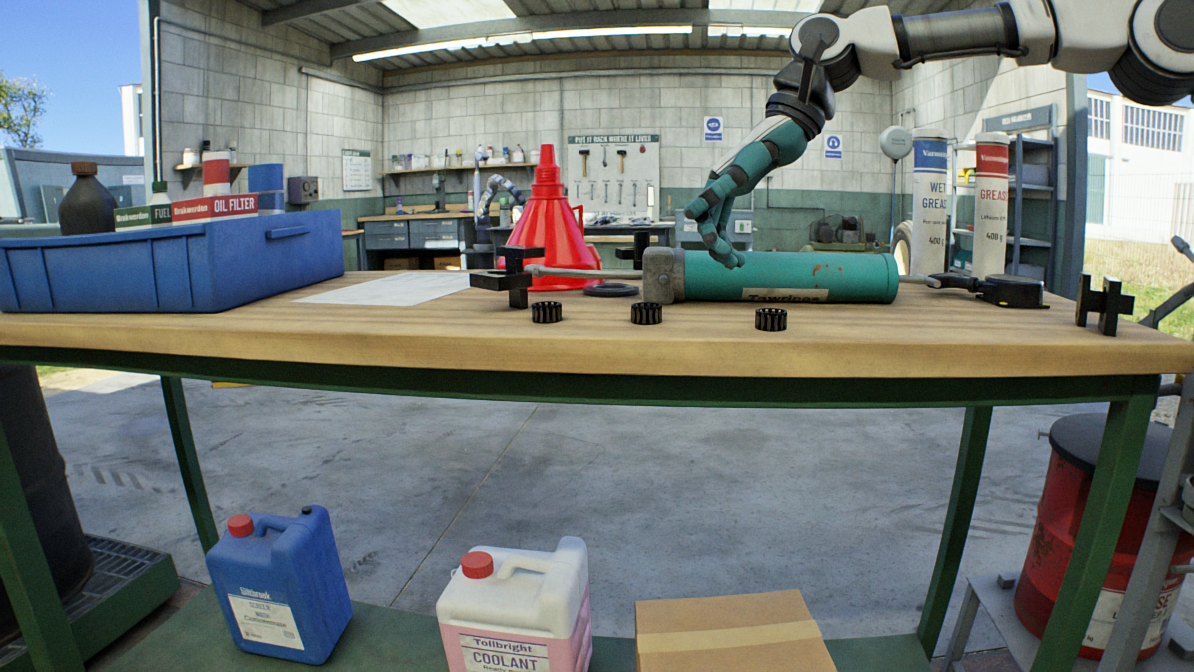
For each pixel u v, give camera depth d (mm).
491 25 5337
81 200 726
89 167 737
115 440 2313
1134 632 604
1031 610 885
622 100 6561
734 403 577
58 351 663
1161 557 579
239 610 963
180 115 3573
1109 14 444
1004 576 1032
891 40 547
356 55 5485
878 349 523
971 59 4096
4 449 759
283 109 4883
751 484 2214
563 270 735
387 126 6856
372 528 1849
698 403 580
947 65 4595
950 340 521
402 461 2382
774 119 593
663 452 2518
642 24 5205
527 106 6667
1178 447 560
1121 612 624
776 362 534
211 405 2904
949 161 4763
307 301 749
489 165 6609
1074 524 807
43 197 8233
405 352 566
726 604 995
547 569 960
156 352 605
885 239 6596
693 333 557
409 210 6887
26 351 670
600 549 1796
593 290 762
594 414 2966
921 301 725
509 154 6801
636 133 6625
